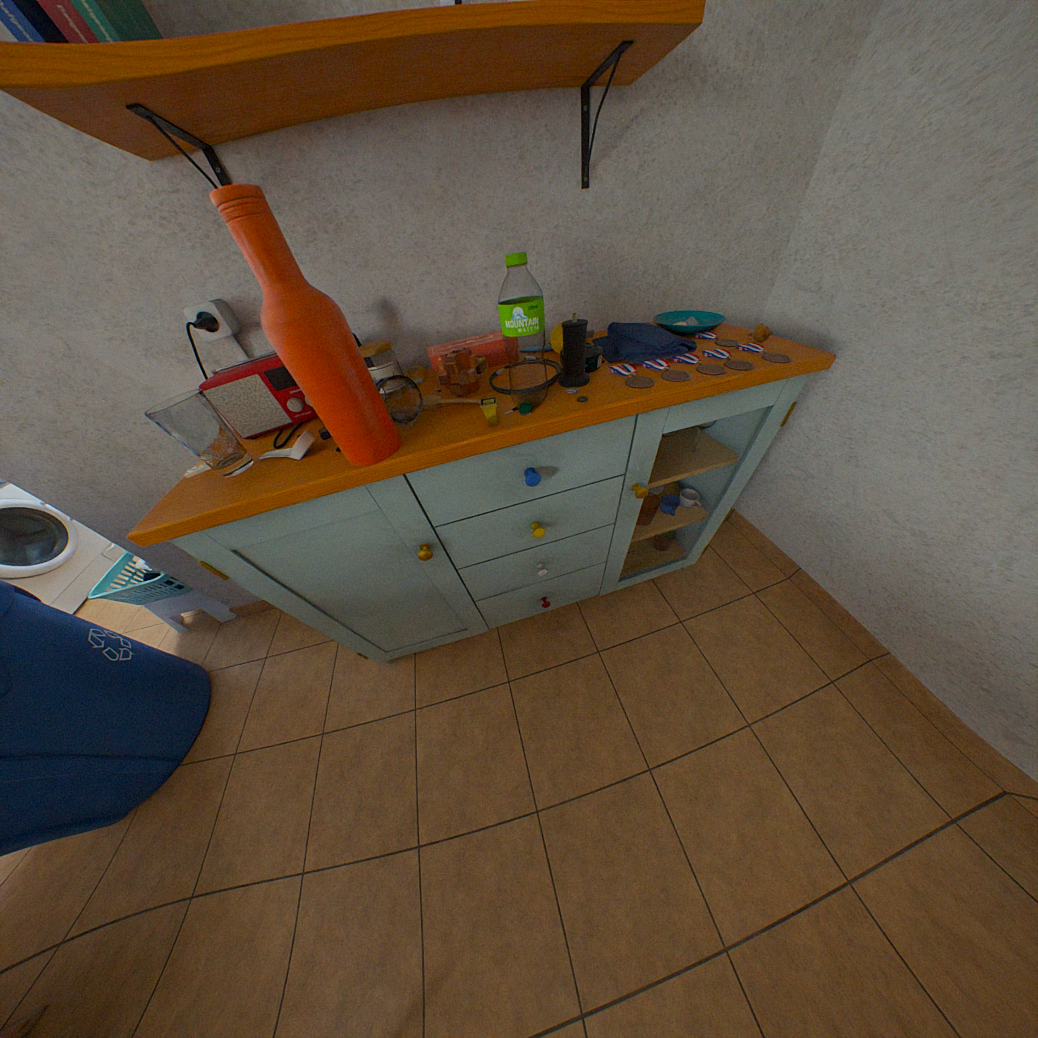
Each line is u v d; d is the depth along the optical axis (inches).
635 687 32.28
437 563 24.00
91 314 18.07
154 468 27.03
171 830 26.31
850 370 25.66
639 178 21.27
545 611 37.28
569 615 40.00
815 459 31.49
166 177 15.05
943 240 17.13
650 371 19.39
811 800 22.32
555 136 18.55
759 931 17.64
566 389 18.66
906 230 18.69
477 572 26.52
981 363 17.12
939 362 19.24
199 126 12.86
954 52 15.07
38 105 9.83
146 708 28.72
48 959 21.02
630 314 29.12
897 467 23.86
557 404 17.47
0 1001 20.23
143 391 22.40
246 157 15.57
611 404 16.55
